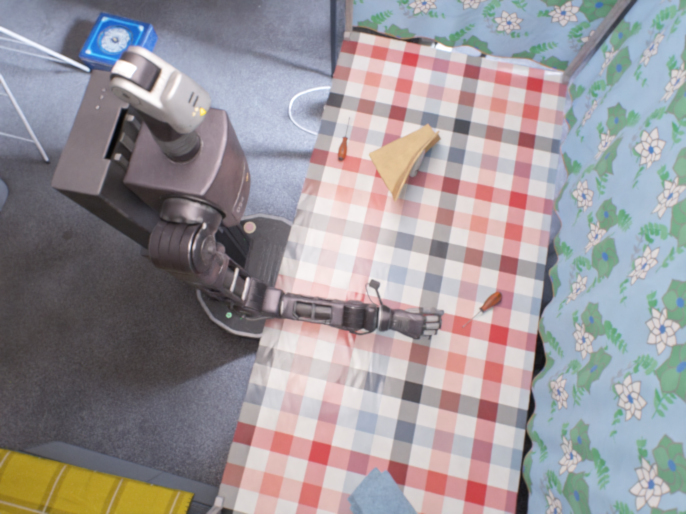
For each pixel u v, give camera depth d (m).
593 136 1.197
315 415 1.165
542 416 1.109
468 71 1.427
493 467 1.134
